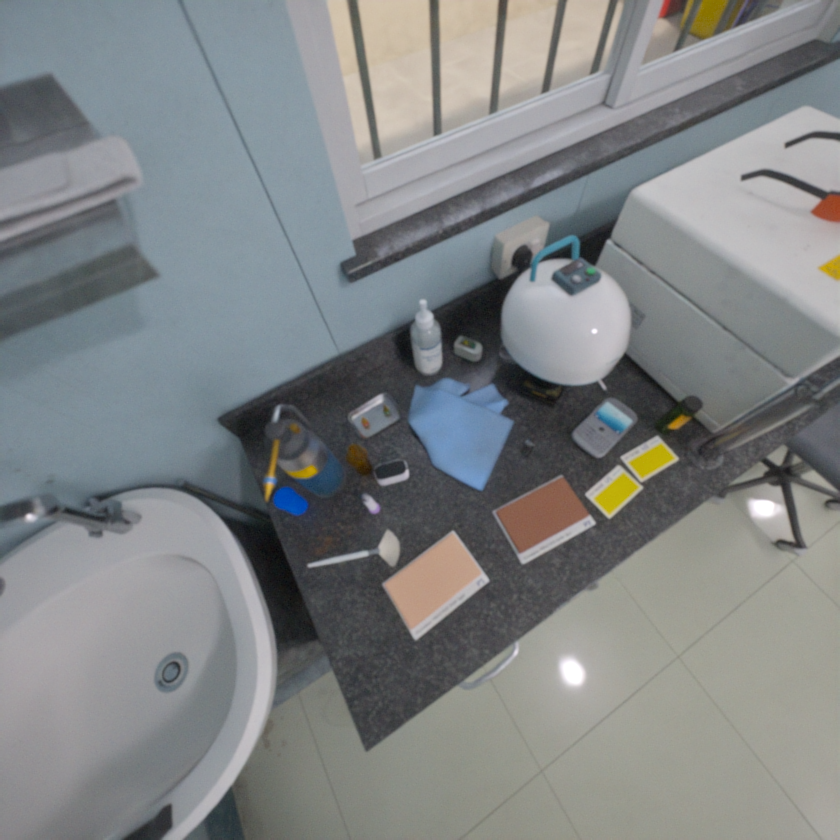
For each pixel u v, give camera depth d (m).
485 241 0.716
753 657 1.240
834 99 1.008
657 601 1.328
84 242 0.252
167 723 0.668
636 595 1.340
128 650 0.723
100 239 0.253
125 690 0.695
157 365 0.551
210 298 0.514
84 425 0.564
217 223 0.446
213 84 0.352
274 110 0.392
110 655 0.718
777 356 0.521
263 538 1.069
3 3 0.264
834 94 0.987
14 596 0.612
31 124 0.311
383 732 0.521
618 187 0.805
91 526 0.554
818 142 0.612
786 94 0.869
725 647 1.257
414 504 0.664
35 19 0.276
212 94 0.357
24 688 0.634
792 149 0.607
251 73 0.360
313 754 1.186
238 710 0.527
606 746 1.158
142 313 0.482
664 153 0.798
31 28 0.278
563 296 0.551
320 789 1.147
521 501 0.644
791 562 1.363
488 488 0.670
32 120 0.310
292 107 0.398
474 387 0.766
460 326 0.840
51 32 0.284
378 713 0.531
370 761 1.171
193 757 0.629
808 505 1.449
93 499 0.668
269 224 0.479
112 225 0.259
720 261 0.524
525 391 0.734
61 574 0.626
